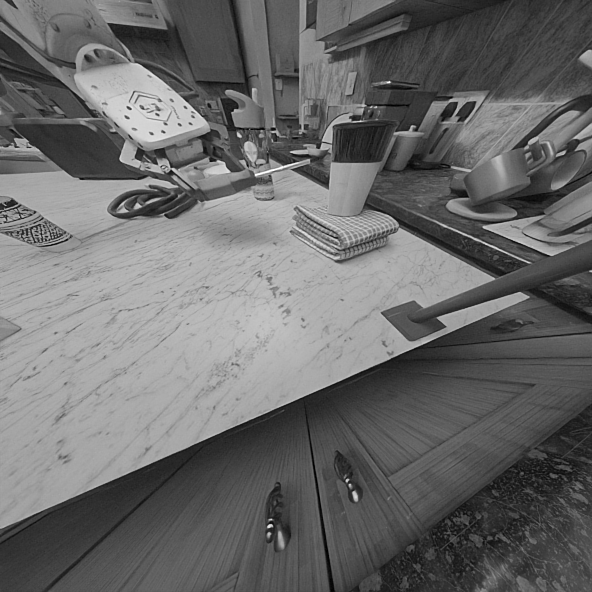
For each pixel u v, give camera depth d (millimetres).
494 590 82
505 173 287
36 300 229
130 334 196
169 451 130
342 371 170
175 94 184
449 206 388
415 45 632
